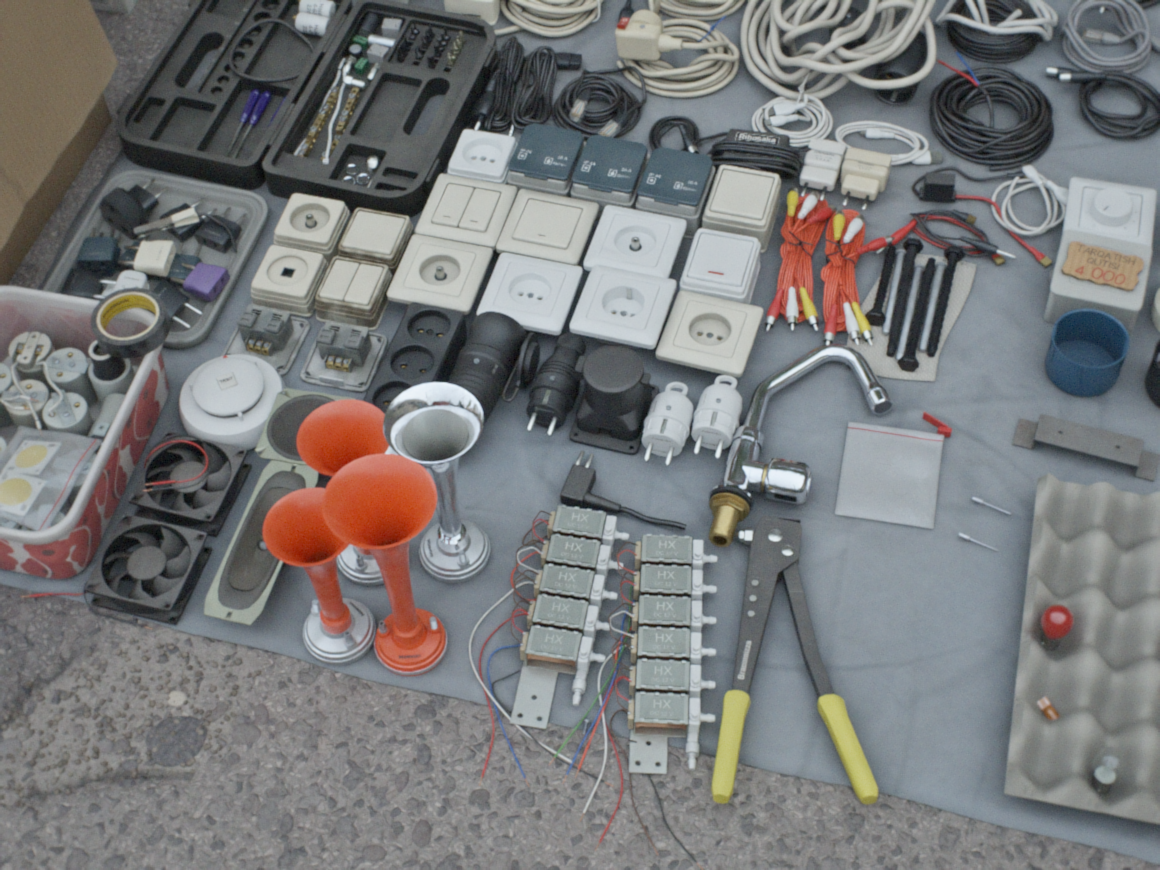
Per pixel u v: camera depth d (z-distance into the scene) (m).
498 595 1.550
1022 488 1.593
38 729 1.498
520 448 1.640
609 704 1.486
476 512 1.600
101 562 1.555
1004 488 1.594
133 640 1.542
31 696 1.518
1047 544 1.517
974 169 1.818
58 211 1.838
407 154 1.827
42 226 1.820
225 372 1.647
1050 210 1.775
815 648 1.489
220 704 1.503
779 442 1.632
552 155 1.789
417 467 1.368
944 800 1.424
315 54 1.905
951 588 1.537
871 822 1.419
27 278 1.786
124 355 1.603
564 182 1.775
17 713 1.507
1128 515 1.555
